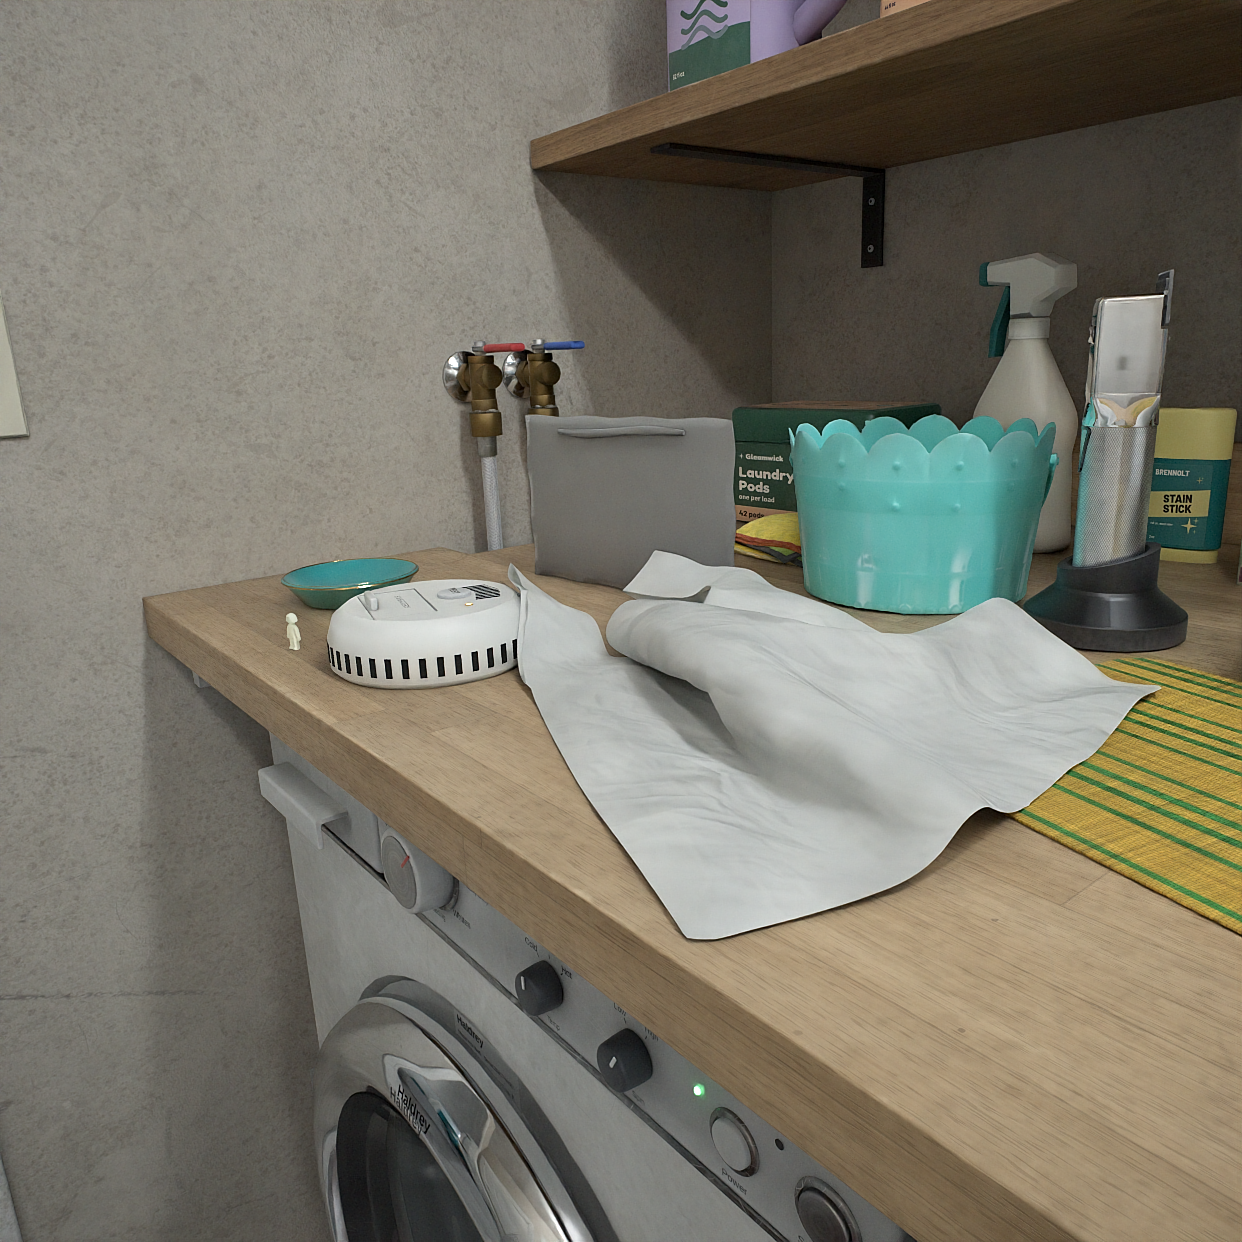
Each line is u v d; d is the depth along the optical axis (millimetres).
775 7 857
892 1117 249
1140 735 465
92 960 876
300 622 741
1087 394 601
